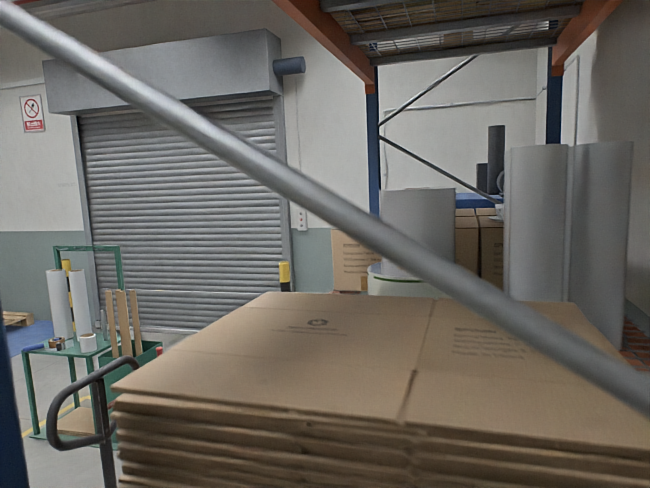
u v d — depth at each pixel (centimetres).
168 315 533.2
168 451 60.1
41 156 555.4
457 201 286.9
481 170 328.8
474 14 182.7
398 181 441.1
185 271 517.9
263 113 466.2
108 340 326.7
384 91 431.6
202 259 509.4
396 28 194.6
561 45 208.5
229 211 491.8
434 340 74.5
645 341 119.9
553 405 52.7
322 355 70.4
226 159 33.0
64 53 35.1
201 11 469.6
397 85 427.4
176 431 59.4
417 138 429.9
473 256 167.1
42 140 551.2
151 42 490.7
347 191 456.6
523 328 28.9
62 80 487.1
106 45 506.5
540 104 376.7
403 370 63.8
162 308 534.1
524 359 65.7
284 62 428.4
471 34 224.7
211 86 440.9
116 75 34.3
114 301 551.8
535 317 29.0
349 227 31.1
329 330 81.6
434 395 56.4
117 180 526.7
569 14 174.7
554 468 46.6
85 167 536.4
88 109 487.5
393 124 434.0
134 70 461.3
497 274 166.4
